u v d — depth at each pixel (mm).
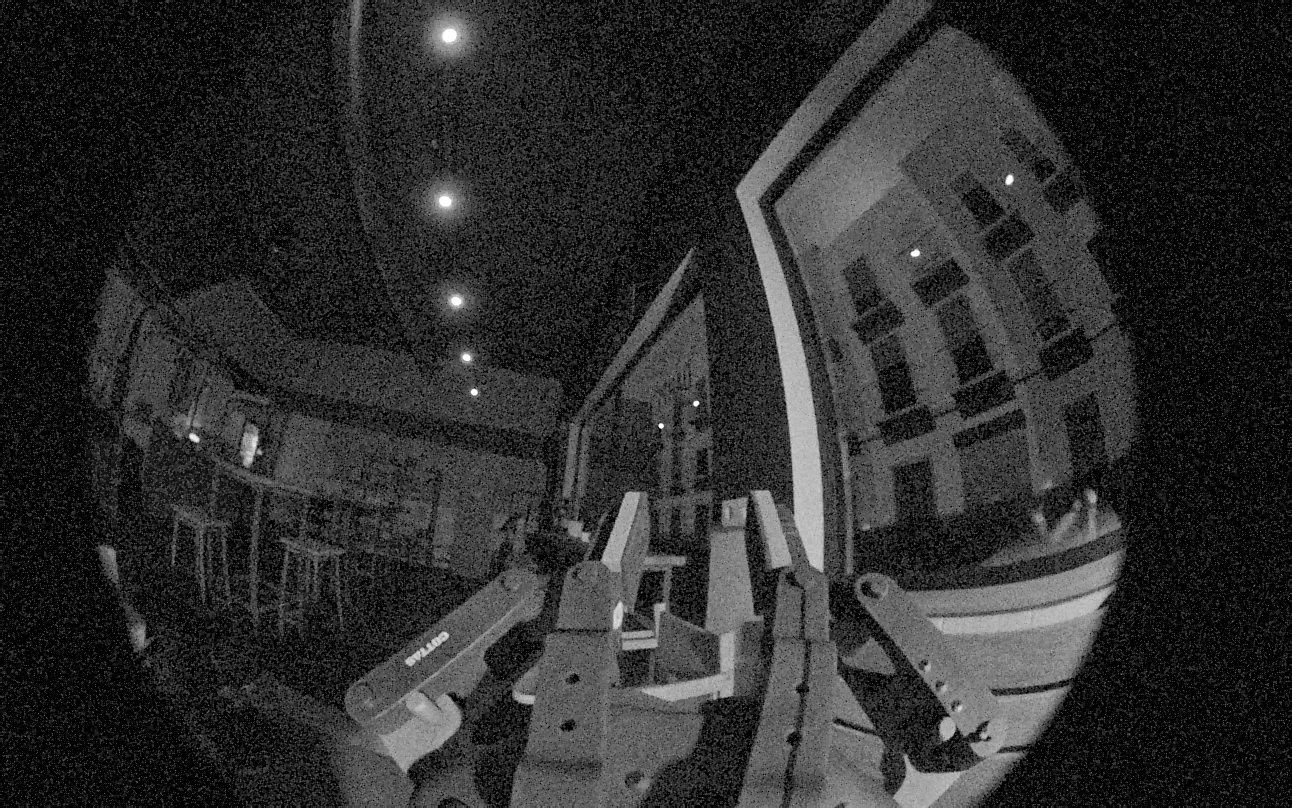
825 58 500
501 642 74
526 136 2133
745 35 971
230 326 2951
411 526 4994
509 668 66
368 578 3122
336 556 1357
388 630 1884
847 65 450
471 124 1934
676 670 793
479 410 6277
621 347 2709
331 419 5104
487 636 58
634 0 893
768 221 1163
